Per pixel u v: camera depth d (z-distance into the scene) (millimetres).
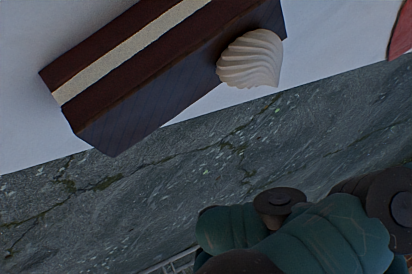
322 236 106
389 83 3673
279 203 153
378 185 111
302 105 3061
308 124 3410
